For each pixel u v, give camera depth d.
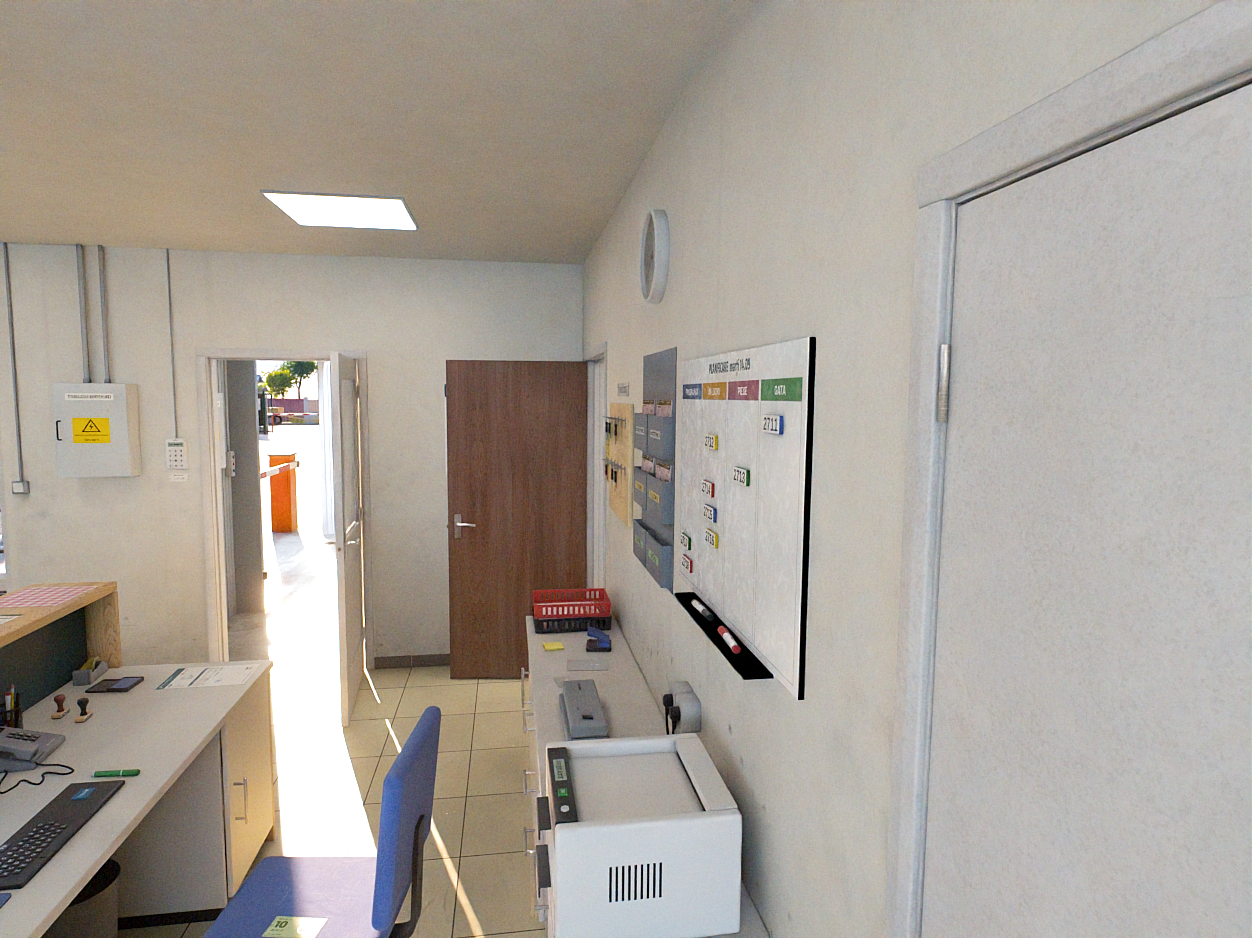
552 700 2.555
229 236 4.123
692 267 2.023
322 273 4.652
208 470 4.645
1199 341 0.545
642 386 2.783
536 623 3.263
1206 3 0.536
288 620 5.979
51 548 4.554
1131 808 0.608
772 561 1.385
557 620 3.278
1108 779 0.631
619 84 2.069
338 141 2.557
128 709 2.498
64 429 4.371
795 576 1.274
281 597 6.652
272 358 4.675
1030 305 0.721
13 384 4.418
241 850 2.662
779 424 1.324
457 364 4.571
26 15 1.719
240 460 6.062
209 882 2.546
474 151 2.648
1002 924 0.768
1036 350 0.713
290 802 3.317
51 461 4.508
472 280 4.801
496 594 4.726
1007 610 0.757
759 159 1.483
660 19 1.711
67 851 1.723
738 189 1.619
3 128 2.460
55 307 4.432
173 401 4.585
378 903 1.728
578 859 1.373
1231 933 0.524
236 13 1.701
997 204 0.769
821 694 1.205
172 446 4.584
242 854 2.672
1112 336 0.624
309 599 6.594
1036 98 0.708
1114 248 0.621
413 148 2.622
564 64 1.947
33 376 4.448
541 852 1.593
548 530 4.711
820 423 1.202
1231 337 0.521
